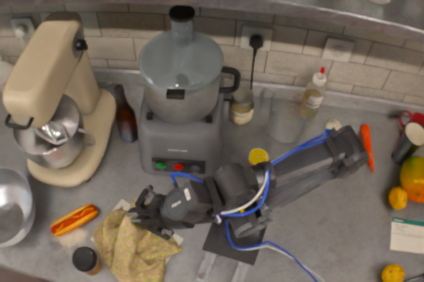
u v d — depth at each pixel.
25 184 1.016
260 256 0.981
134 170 1.109
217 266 0.965
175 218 0.675
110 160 1.124
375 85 1.158
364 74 1.125
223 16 1.015
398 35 0.637
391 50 1.020
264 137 1.180
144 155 1.015
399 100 1.198
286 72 1.171
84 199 1.054
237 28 1.046
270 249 0.992
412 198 1.021
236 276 0.922
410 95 1.167
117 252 0.897
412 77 1.094
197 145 0.954
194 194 0.664
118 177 1.095
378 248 0.988
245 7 0.646
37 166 1.063
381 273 0.946
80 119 0.977
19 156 1.120
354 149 0.763
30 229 0.994
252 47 1.047
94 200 1.053
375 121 1.226
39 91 0.805
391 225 1.025
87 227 1.009
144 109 0.977
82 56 1.016
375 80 1.139
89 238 0.992
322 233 1.016
